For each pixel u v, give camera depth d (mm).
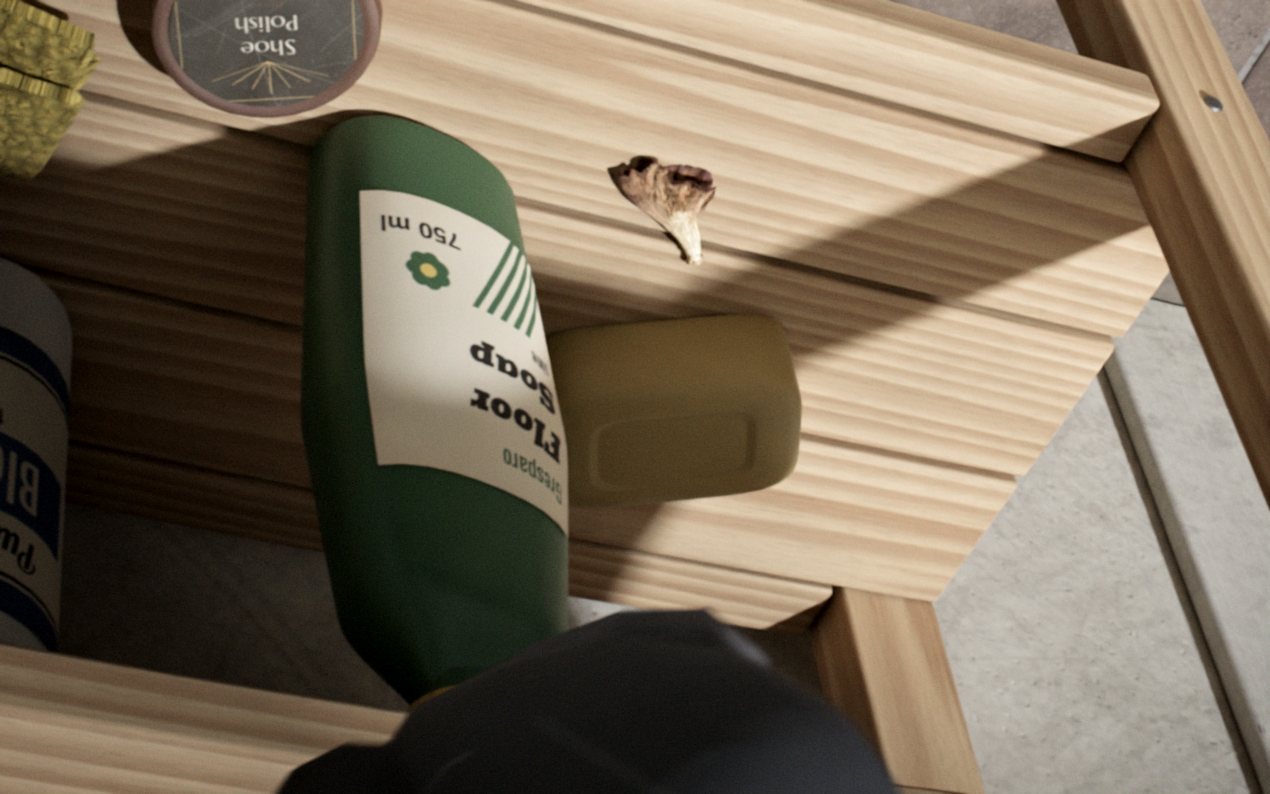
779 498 992
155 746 497
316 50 795
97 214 843
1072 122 901
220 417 910
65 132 793
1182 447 1294
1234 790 1121
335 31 792
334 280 769
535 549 716
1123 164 926
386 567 683
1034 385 980
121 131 824
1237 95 935
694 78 856
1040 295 951
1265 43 1303
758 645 1062
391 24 819
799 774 55
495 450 732
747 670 58
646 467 911
